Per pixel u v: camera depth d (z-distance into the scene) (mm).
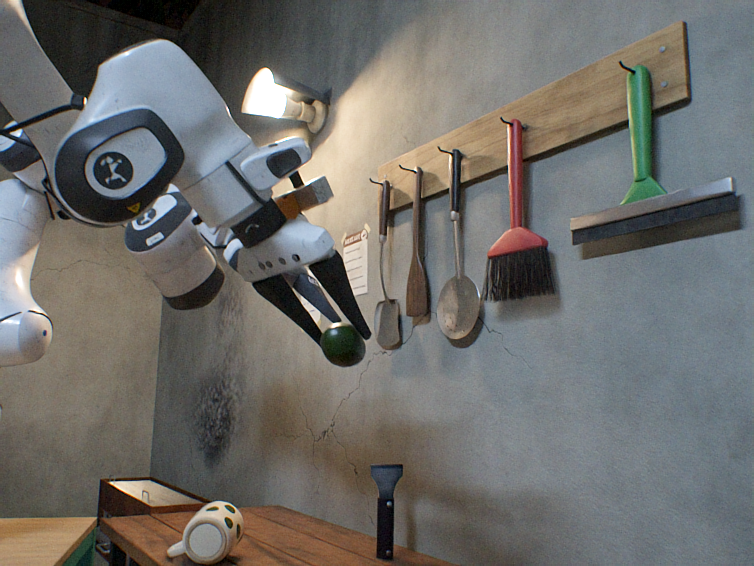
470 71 1254
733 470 769
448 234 1257
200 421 2272
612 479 903
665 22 910
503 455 1076
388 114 1480
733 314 789
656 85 896
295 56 1938
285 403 1749
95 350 2647
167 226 925
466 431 1156
